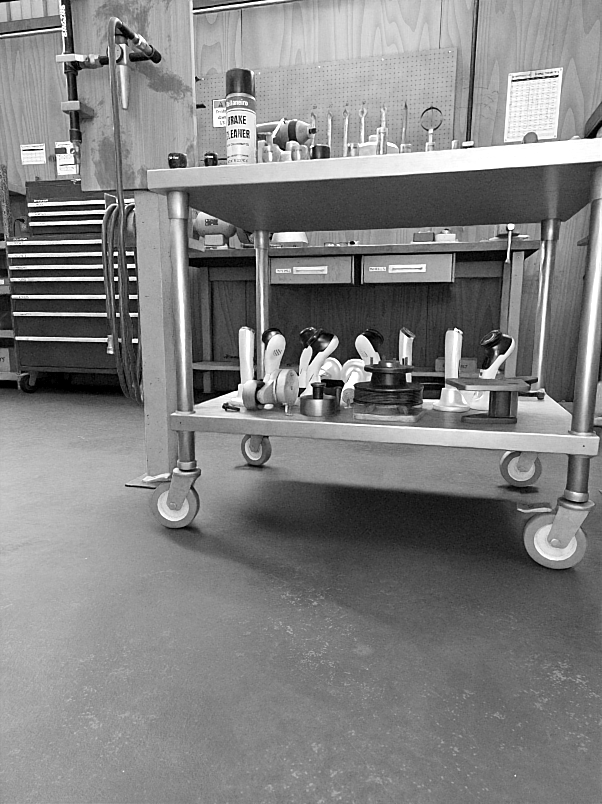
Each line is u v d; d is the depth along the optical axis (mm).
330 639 938
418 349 3555
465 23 3204
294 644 924
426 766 680
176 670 857
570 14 3074
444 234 2846
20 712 771
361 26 3342
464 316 3453
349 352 3360
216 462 2047
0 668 865
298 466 1997
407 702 789
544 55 3133
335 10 3364
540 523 1195
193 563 1220
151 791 645
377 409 1313
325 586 1119
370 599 1069
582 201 1378
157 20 1528
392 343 3590
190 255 3144
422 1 3241
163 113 1565
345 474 1900
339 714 765
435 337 3517
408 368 1286
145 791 645
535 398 1634
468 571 1189
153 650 907
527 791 648
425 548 1303
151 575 1164
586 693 814
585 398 1123
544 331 1676
